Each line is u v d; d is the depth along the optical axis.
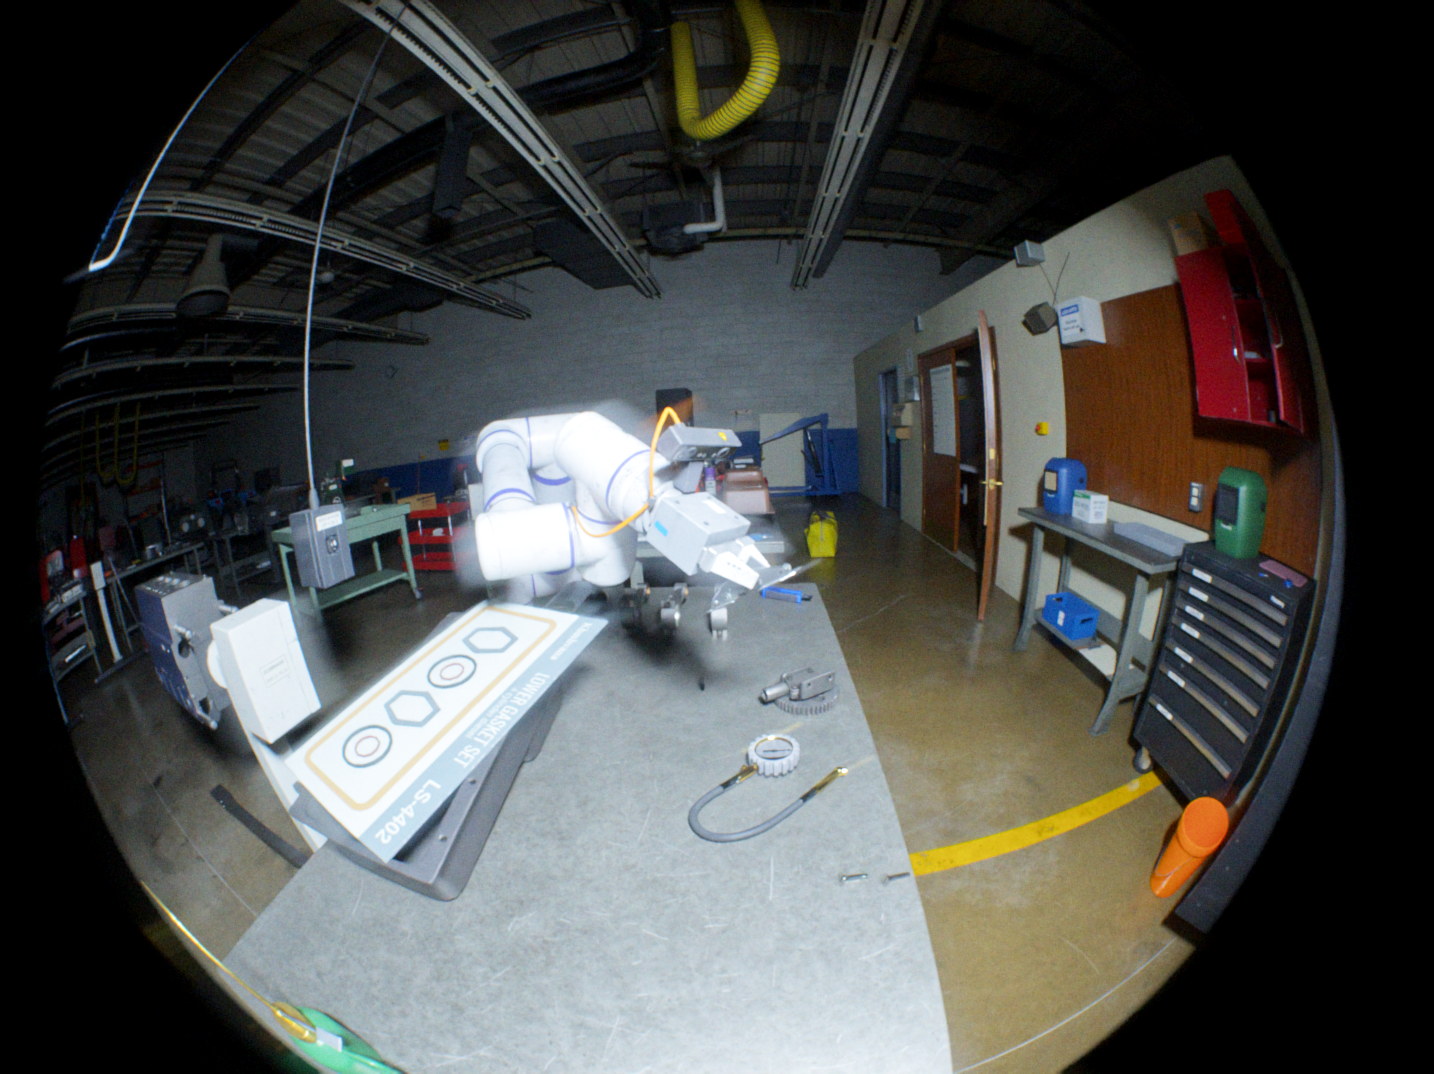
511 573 0.665
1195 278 0.649
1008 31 1.381
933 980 0.230
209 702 0.625
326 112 2.088
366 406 9.718
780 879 0.413
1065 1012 0.281
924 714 1.937
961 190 5.018
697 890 0.408
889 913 0.333
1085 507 1.827
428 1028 0.171
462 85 1.675
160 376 5.248
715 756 0.656
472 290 5.872
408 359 9.345
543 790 0.580
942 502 4.638
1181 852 0.436
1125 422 1.605
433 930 0.307
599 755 0.667
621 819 0.528
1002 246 7.113
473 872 0.410
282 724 0.592
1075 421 2.090
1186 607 0.900
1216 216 0.342
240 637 0.530
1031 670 2.074
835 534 4.789
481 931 0.323
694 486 0.595
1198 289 0.656
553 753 0.669
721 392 8.781
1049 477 2.080
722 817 0.526
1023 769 1.382
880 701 2.115
